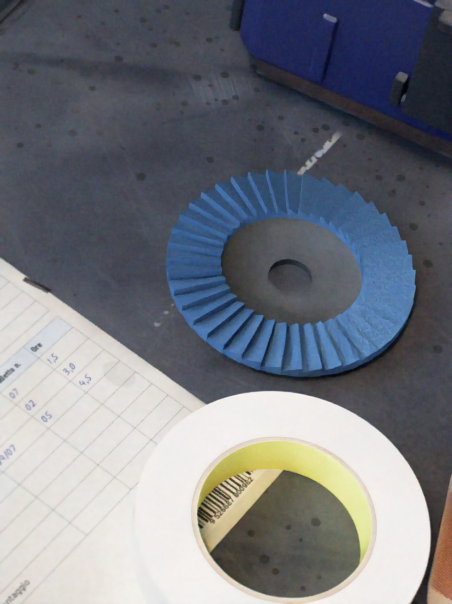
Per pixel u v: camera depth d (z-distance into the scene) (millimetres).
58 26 854
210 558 647
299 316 758
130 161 804
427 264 800
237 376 735
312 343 739
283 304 761
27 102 815
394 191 827
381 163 837
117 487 686
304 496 703
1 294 737
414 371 757
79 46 847
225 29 877
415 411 743
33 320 732
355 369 751
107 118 819
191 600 634
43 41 845
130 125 819
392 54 762
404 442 731
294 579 676
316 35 772
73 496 680
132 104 829
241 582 671
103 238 770
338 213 791
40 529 667
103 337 733
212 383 730
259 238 783
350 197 804
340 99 846
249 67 863
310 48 780
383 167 836
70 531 669
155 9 876
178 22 874
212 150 820
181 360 735
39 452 690
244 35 797
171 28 870
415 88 753
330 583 679
